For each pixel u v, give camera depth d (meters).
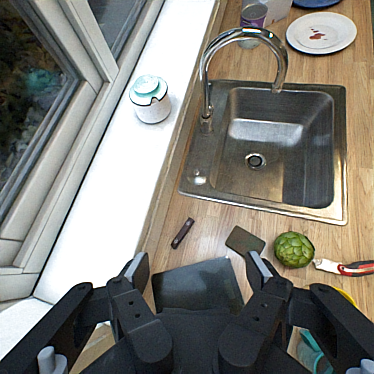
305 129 0.895
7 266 0.388
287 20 0.929
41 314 0.370
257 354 0.061
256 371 0.060
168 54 0.667
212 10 0.727
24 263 0.409
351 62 0.785
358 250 0.547
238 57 0.889
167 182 0.618
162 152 0.524
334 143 0.669
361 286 0.517
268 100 0.841
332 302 0.092
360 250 0.547
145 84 0.486
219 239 0.612
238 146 0.914
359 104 0.712
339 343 0.082
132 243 0.446
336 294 0.097
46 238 0.450
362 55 0.789
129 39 0.648
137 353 0.063
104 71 0.535
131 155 0.536
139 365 0.062
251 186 0.835
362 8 0.882
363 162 0.634
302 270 0.549
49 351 0.073
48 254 0.463
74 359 0.093
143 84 0.487
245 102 0.879
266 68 0.840
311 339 0.428
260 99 0.847
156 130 0.554
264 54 0.872
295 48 0.857
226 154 0.908
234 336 0.067
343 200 0.597
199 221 0.642
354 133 0.674
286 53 0.439
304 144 0.869
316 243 0.568
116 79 0.589
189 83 0.613
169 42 0.689
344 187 0.610
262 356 0.064
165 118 0.565
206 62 0.497
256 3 0.825
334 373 0.455
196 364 0.067
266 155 0.877
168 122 0.558
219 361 0.063
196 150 0.739
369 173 0.619
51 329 0.083
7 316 0.333
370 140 0.657
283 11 0.907
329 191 0.630
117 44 0.634
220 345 0.064
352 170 0.630
